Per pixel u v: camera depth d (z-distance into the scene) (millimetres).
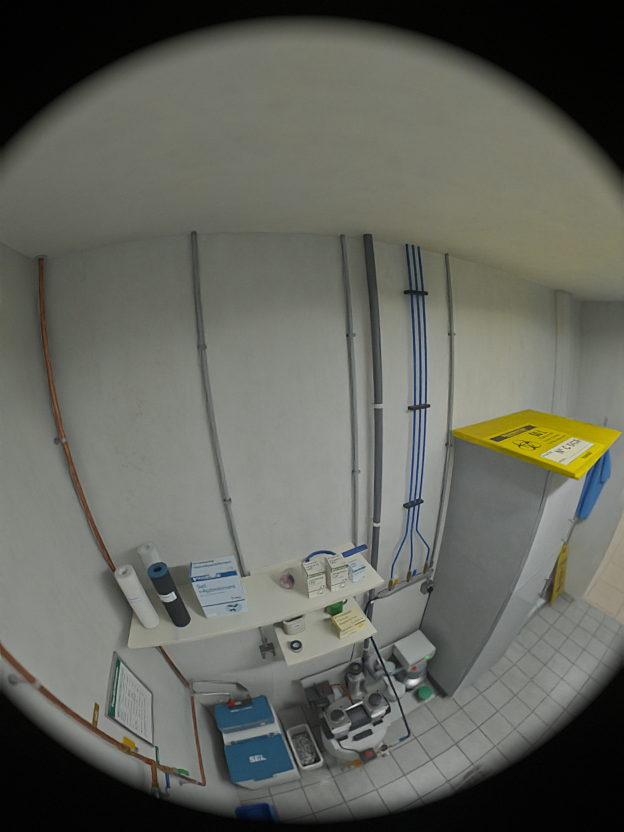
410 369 1031
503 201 481
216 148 338
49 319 594
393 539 1212
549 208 446
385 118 279
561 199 387
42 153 200
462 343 1101
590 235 504
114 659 565
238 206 568
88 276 610
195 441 825
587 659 1044
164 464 806
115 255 623
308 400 919
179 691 921
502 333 1191
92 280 617
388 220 691
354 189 521
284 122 293
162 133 268
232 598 767
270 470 928
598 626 1253
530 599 1085
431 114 253
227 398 830
